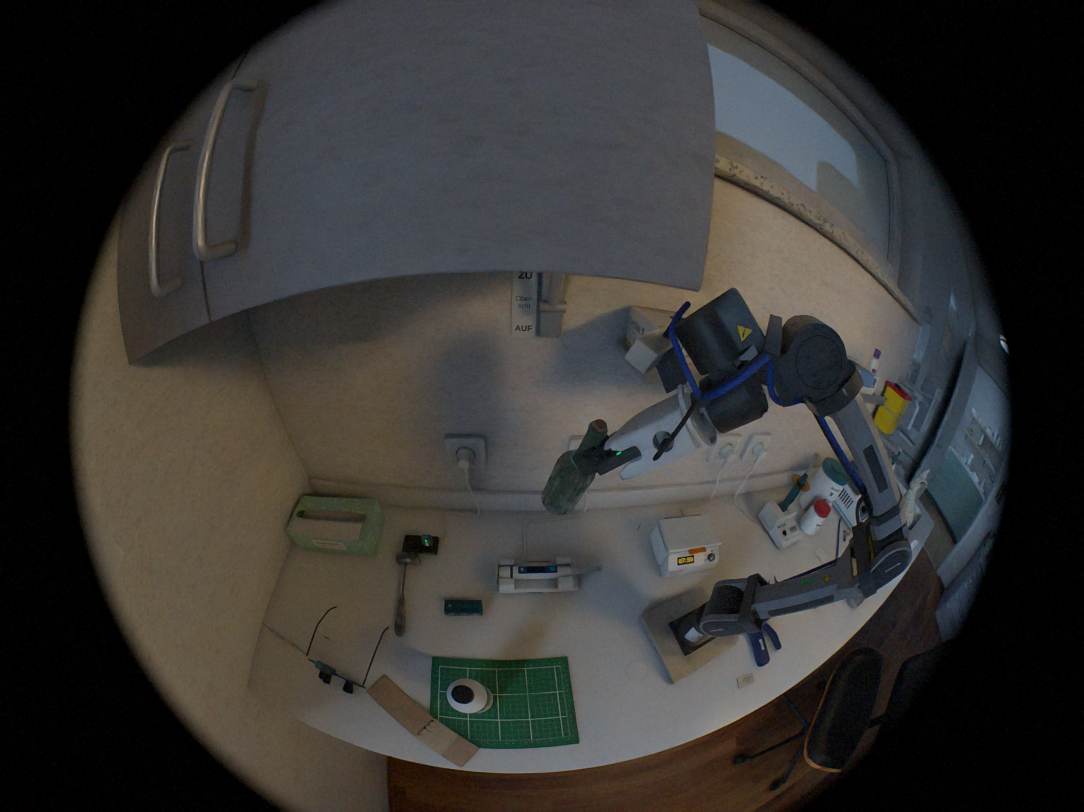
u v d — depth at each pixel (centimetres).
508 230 11.2
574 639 43.7
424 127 7.8
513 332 46.7
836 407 15.8
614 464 29.6
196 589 17.8
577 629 45.4
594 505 70.0
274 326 40.6
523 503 67.9
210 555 24.5
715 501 72.4
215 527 27.8
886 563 12.3
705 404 23.2
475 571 55.0
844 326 45.9
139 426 11.9
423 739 23.9
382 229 10.4
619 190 10.2
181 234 5.8
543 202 10.5
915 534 40.6
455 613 45.4
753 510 68.6
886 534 13.4
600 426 34.6
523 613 48.0
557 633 44.7
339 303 40.8
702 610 38.2
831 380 15.0
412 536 58.5
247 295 10.6
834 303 42.7
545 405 55.0
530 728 28.6
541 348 48.7
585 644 42.8
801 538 57.7
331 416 53.2
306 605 40.0
